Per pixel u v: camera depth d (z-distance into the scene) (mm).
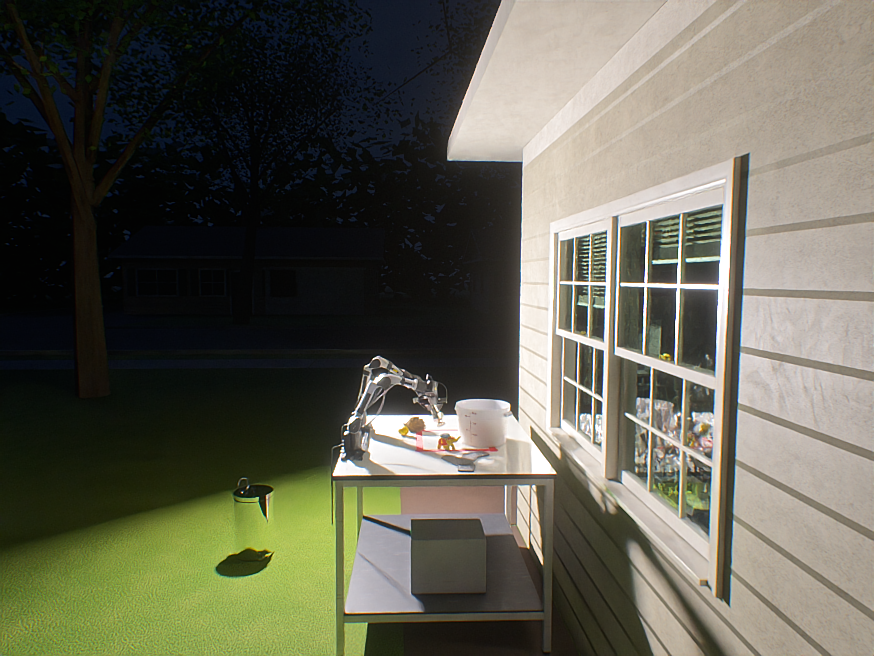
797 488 1365
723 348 1629
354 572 3286
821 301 1287
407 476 2836
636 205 2225
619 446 2552
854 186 1197
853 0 1204
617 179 2459
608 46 2411
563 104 3209
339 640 2897
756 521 1519
